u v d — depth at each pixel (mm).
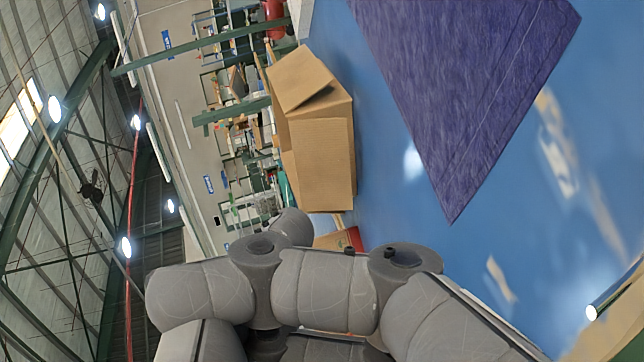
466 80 448
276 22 4960
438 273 76
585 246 301
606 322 276
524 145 371
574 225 314
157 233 14683
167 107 7796
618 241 256
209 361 65
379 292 77
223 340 73
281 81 1028
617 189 251
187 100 7881
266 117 3639
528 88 340
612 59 228
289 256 84
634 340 882
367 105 843
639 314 232
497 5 350
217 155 9025
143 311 12394
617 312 261
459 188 530
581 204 300
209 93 7978
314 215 2102
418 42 543
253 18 5046
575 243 315
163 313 73
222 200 9928
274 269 83
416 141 637
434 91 535
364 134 914
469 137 474
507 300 456
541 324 386
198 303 76
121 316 12202
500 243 454
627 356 912
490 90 405
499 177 430
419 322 66
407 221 768
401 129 693
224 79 7862
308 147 946
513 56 350
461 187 523
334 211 1122
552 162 332
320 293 79
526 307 414
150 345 11515
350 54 869
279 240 93
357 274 80
